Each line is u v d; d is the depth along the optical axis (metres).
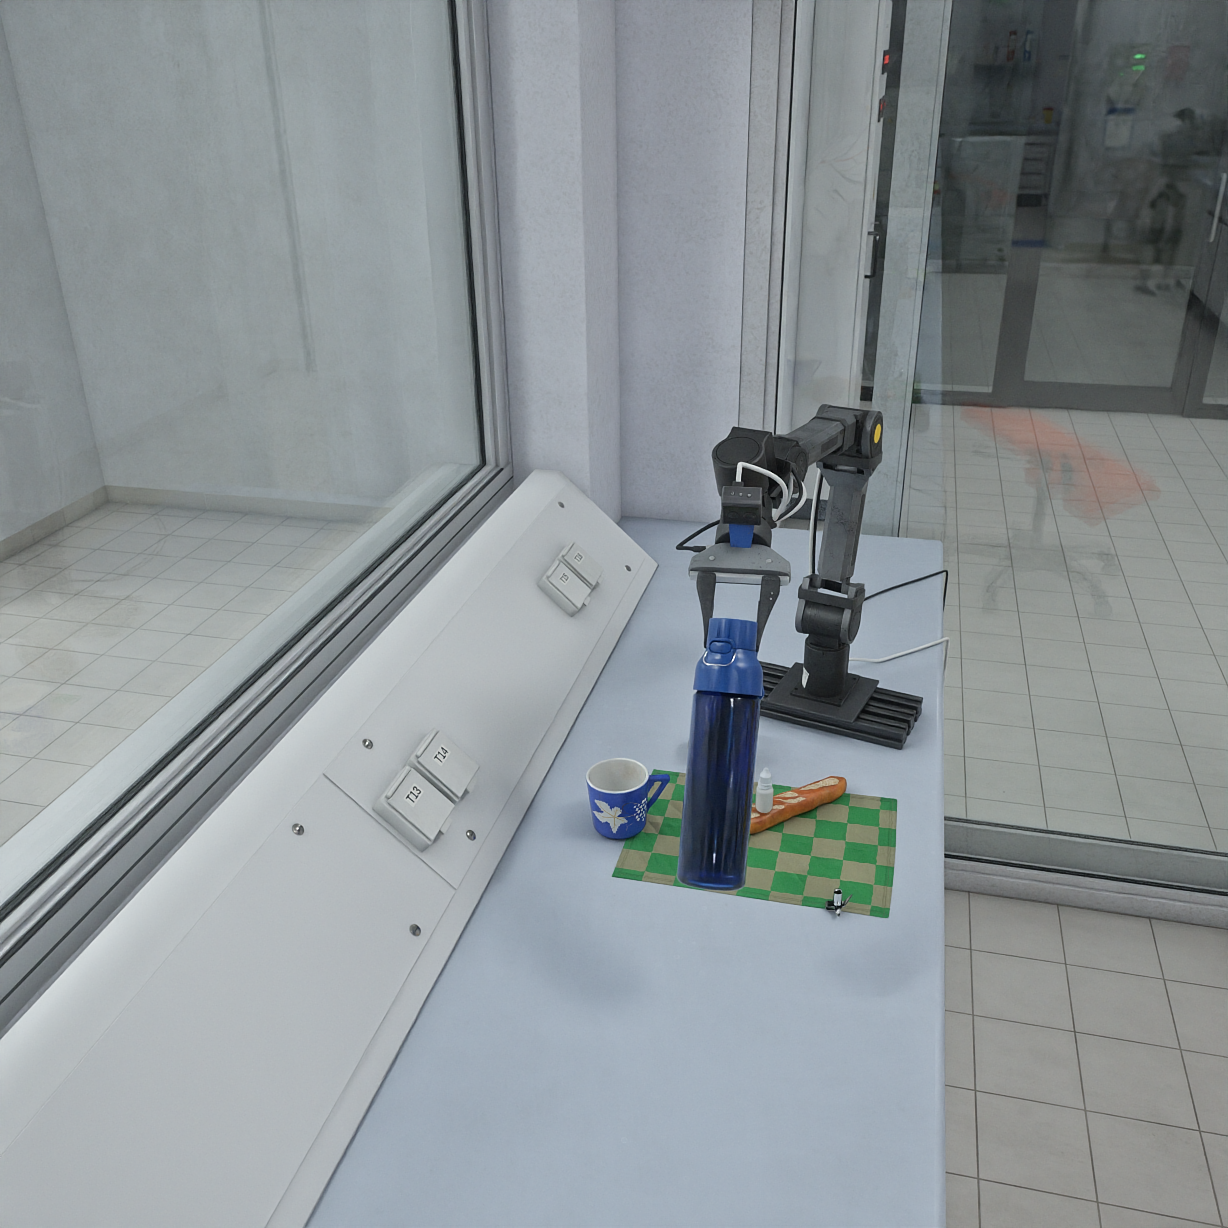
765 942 1.339
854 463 1.608
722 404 2.387
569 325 2.136
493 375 2.162
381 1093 1.155
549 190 2.038
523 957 1.324
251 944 1.158
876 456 1.614
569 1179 1.064
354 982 1.213
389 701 1.518
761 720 1.776
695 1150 1.090
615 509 2.491
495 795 1.545
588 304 2.129
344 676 1.539
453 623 1.718
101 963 1.062
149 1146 0.974
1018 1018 2.405
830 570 1.691
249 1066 1.078
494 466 2.231
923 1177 1.060
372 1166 1.080
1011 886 2.730
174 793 1.279
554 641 1.873
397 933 1.291
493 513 2.213
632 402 2.433
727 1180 1.061
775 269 2.257
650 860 1.475
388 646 1.614
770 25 2.066
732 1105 1.135
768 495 1.344
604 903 1.404
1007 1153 2.115
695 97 2.145
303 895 1.237
